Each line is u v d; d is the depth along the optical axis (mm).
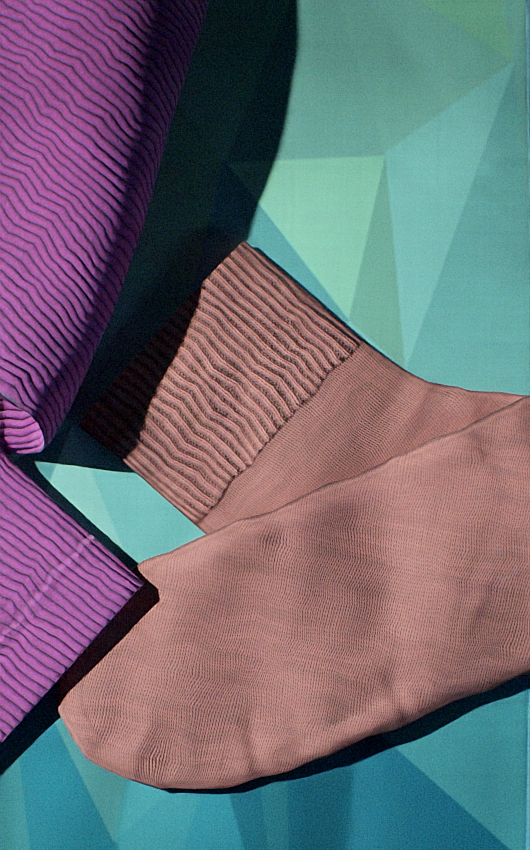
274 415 430
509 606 426
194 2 421
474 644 428
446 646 427
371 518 428
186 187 433
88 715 431
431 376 433
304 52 433
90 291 418
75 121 415
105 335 433
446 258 433
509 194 433
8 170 422
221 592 429
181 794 433
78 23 415
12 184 421
